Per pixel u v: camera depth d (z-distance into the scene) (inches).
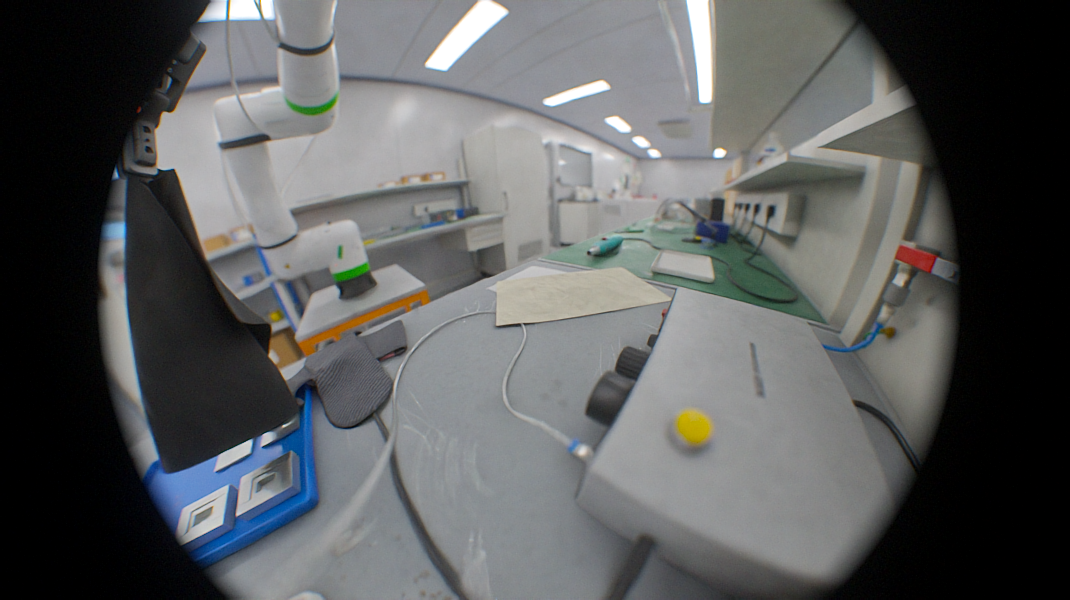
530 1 29.57
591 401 5.12
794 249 14.37
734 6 5.21
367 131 55.80
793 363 3.50
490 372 9.08
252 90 23.93
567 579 2.49
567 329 11.63
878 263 3.89
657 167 254.13
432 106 69.15
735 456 2.30
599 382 5.28
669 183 252.09
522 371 9.02
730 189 38.85
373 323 74.49
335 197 48.29
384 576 2.25
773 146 14.07
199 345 2.31
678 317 6.43
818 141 4.29
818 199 9.90
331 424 6.09
